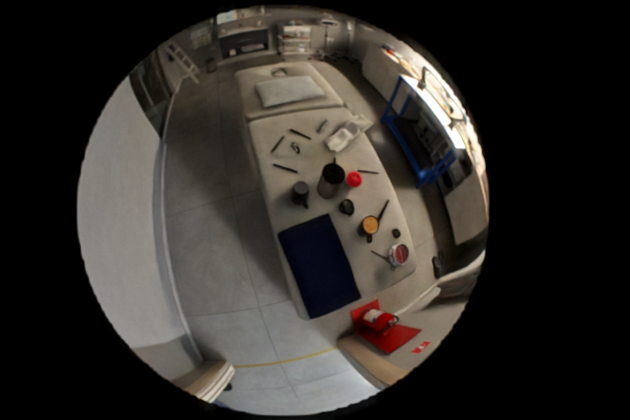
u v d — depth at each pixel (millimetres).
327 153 1047
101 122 495
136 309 728
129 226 981
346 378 1087
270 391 1056
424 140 1903
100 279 465
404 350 588
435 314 744
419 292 1340
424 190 1668
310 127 1108
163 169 1717
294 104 1185
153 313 903
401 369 374
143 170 1300
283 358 1215
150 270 1107
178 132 1924
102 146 627
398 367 421
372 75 1953
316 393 1026
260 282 1434
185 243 1526
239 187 1678
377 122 1942
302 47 2185
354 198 963
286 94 1124
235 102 2039
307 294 805
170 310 1150
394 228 911
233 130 1886
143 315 771
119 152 896
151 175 1450
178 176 1730
